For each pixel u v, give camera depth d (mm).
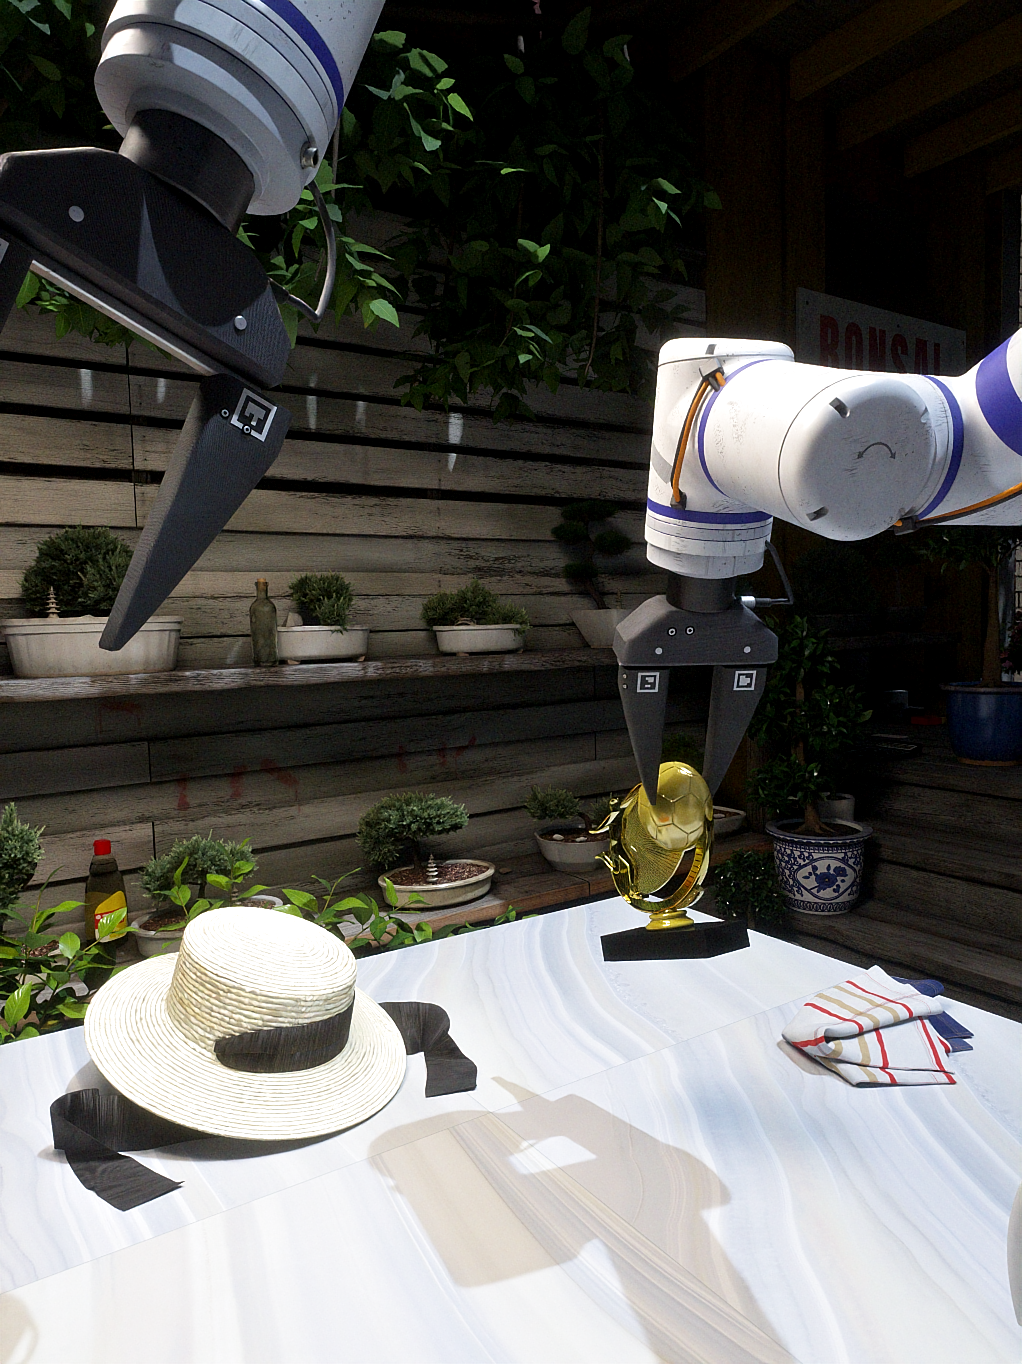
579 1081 1001
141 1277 716
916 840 2396
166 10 375
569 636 2578
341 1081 954
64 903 1430
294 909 1584
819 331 3056
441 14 1842
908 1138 877
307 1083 935
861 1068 985
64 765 1875
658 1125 911
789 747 3025
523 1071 1026
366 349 2265
